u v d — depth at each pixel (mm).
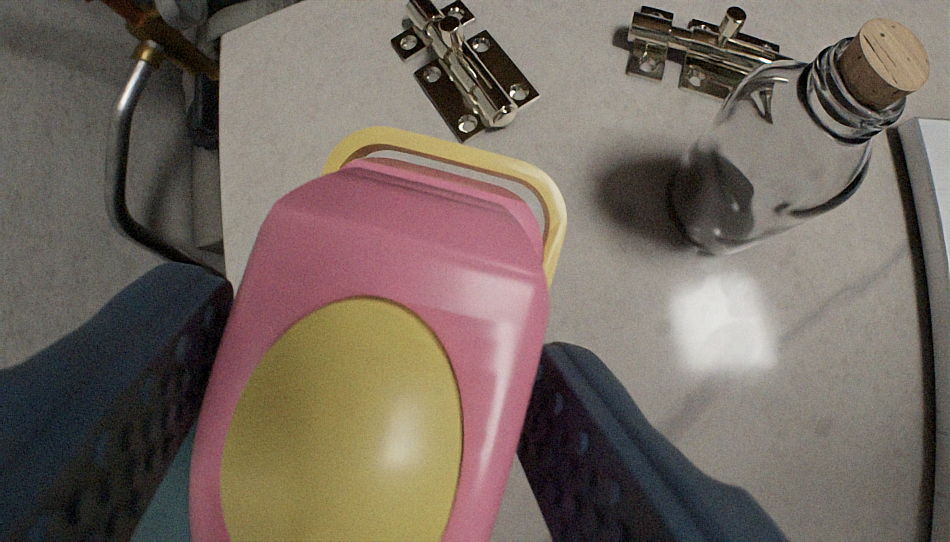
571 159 166
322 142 183
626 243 158
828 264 145
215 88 454
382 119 180
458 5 181
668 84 164
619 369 152
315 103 187
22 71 421
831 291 143
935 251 129
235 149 190
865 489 129
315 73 189
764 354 145
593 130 166
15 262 396
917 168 135
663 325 152
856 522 128
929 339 133
